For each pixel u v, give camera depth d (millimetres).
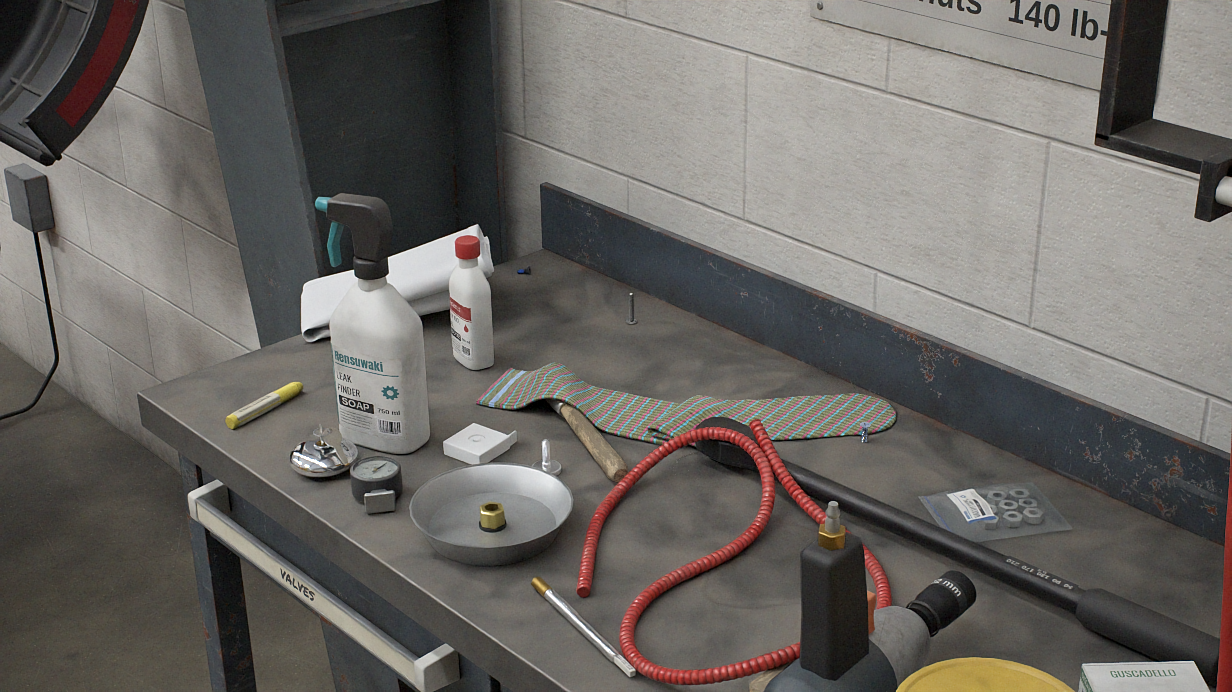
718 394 1915
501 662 1516
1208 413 1656
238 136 2200
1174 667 1389
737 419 1854
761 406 1880
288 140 2103
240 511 1905
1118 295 1691
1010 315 1799
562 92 2242
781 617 1536
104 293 3574
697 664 1477
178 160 3132
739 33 1968
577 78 2210
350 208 1716
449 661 1625
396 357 1753
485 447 1785
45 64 2880
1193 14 1539
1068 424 1719
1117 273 1684
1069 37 1638
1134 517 1675
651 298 2144
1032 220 1741
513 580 1595
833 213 1944
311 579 1745
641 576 1597
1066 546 1632
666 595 1569
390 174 2333
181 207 3182
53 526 3398
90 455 3646
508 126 2352
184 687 2933
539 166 2328
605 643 1487
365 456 1804
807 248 1993
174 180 3169
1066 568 1599
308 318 2052
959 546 1584
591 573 1586
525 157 2345
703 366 1976
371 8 2122
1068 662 1472
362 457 1803
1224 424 1646
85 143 3413
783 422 1847
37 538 3360
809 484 1691
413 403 1785
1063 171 1694
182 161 3121
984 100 1739
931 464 1771
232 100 2172
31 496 3501
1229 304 1602
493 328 2075
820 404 1882
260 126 2143
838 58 1868
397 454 1807
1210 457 1607
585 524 1679
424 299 2060
